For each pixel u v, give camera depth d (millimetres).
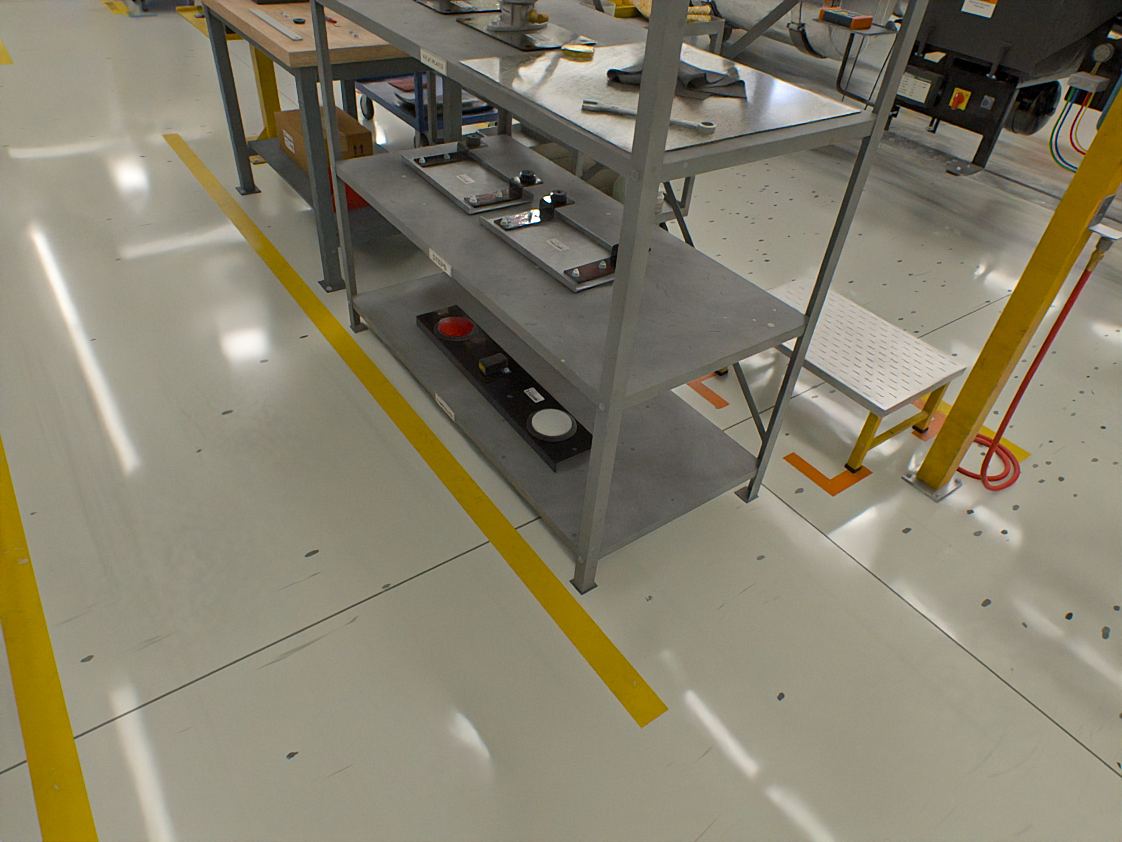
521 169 2204
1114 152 1491
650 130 1051
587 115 1245
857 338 2219
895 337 2244
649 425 2035
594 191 2122
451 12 1732
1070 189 1574
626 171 1126
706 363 1500
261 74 3380
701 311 1656
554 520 1738
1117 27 3474
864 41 3794
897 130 4636
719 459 1950
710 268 1817
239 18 2373
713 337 1577
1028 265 1692
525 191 2041
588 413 2053
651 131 1052
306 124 2297
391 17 1669
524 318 1575
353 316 2438
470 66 1412
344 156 2921
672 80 1022
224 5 2470
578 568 1700
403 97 3703
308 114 2282
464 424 1980
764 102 1385
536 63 1465
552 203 1933
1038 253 1666
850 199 1463
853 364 2112
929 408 2245
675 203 1908
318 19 1908
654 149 1075
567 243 1844
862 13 3665
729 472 1914
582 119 1227
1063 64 3069
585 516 1590
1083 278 1634
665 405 2109
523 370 2124
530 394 2040
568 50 1523
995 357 1823
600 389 1378
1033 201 3886
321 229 2520
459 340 2210
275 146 3124
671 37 980
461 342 2207
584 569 1677
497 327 2348
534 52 1537
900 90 3323
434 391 2078
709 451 1971
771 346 1614
